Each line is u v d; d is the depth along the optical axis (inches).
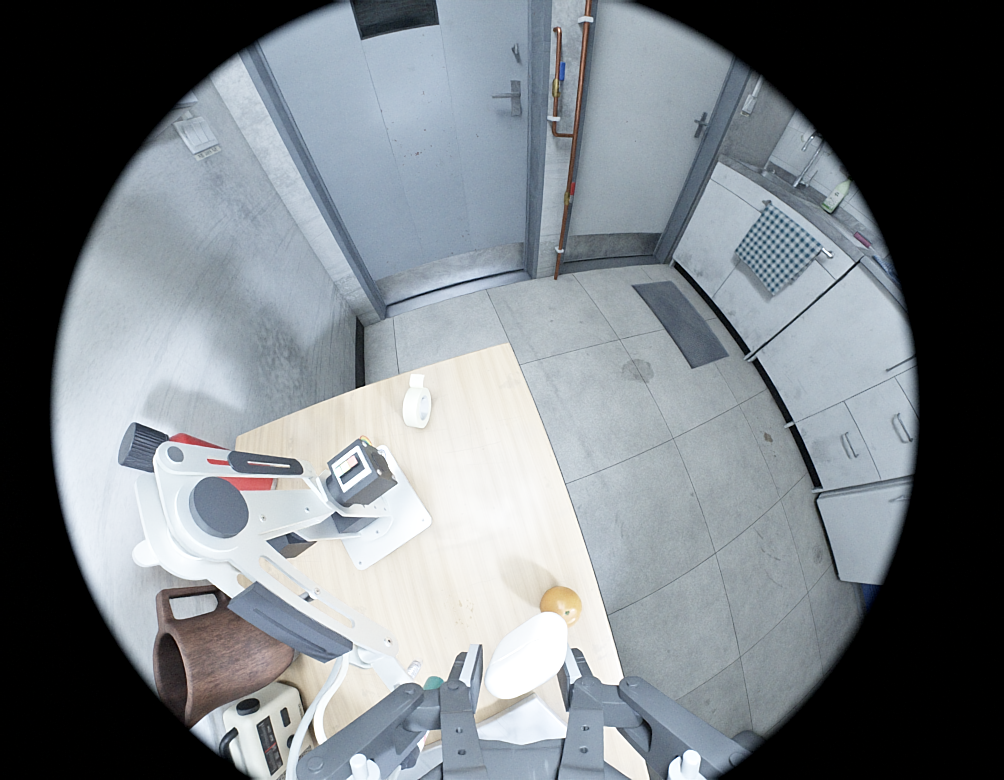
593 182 39.19
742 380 42.64
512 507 12.03
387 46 13.26
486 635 9.52
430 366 15.63
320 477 7.68
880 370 14.41
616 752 5.69
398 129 24.49
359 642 4.37
